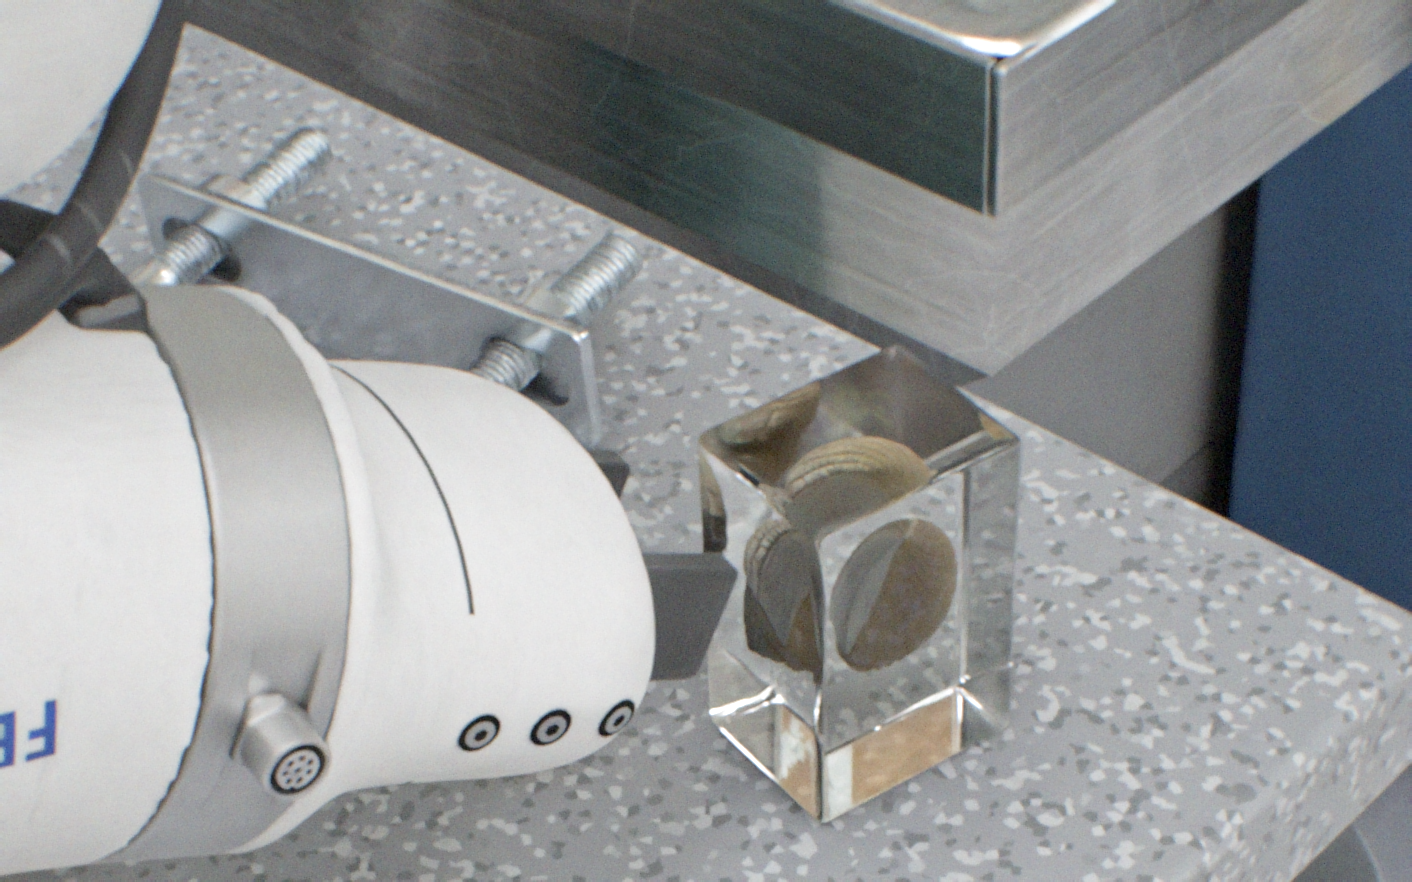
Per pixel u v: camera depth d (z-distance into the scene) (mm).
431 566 408
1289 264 1676
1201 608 541
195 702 384
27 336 376
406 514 409
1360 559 1769
